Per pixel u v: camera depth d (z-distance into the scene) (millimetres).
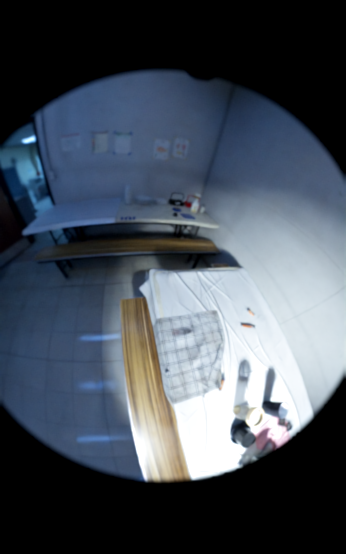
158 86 471
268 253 874
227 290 689
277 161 545
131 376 552
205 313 569
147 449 278
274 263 823
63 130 639
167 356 421
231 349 458
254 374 376
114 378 803
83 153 963
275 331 525
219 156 1173
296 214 560
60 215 1064
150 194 1676
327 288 401
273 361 412
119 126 821
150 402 468
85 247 1185
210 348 456
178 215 1338
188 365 399
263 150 611
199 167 1410
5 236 1097
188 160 1314
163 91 529
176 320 527
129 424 560
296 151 363
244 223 1101
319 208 383
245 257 1157
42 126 473
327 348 334
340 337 269
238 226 1194
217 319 554
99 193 1470
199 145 1138
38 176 3032
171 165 1355
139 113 733
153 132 956
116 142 975
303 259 568
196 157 1282
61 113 462
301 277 591
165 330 493
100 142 921
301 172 409
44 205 3110
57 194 1252
